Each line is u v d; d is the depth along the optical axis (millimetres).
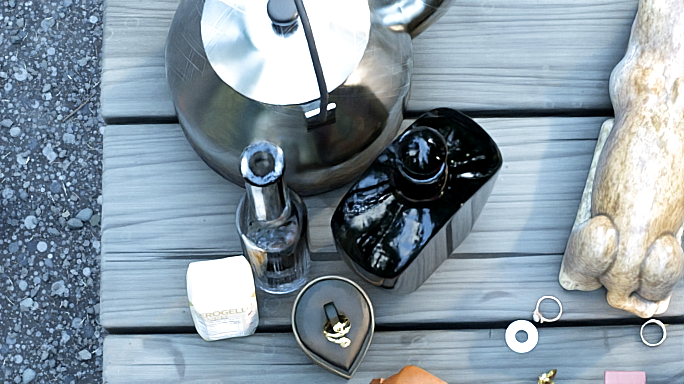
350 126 1222
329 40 1192
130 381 1267
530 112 1334
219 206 1304
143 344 1275
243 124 1213
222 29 1197
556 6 1347
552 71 1332
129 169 1312
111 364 1271
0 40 2135
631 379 1213
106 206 1304
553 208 1302
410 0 1258
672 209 1227
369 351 1273
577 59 1335
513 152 1314
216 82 1208
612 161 1242
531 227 1298
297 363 1271
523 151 1315
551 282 1287
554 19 1344
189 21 1235
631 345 1273
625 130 1249
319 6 1196
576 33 1341
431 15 1258
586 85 1329
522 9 1346
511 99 1326
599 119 1322
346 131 1223
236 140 1224
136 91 1329
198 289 1182
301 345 1225
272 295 1285
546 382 1266
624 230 1217
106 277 1289
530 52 1337
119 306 1283
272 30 1190
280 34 1189
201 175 1310
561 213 1301
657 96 1255
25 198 2078
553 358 1271
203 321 1200
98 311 2032
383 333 1278
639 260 1217
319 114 1169
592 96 1327
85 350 2026
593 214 1258
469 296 1284
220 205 1304
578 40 1339
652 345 1269
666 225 1226
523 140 1317
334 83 1191
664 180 1224
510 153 1314
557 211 1302
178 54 1239
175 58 1243
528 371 1268
